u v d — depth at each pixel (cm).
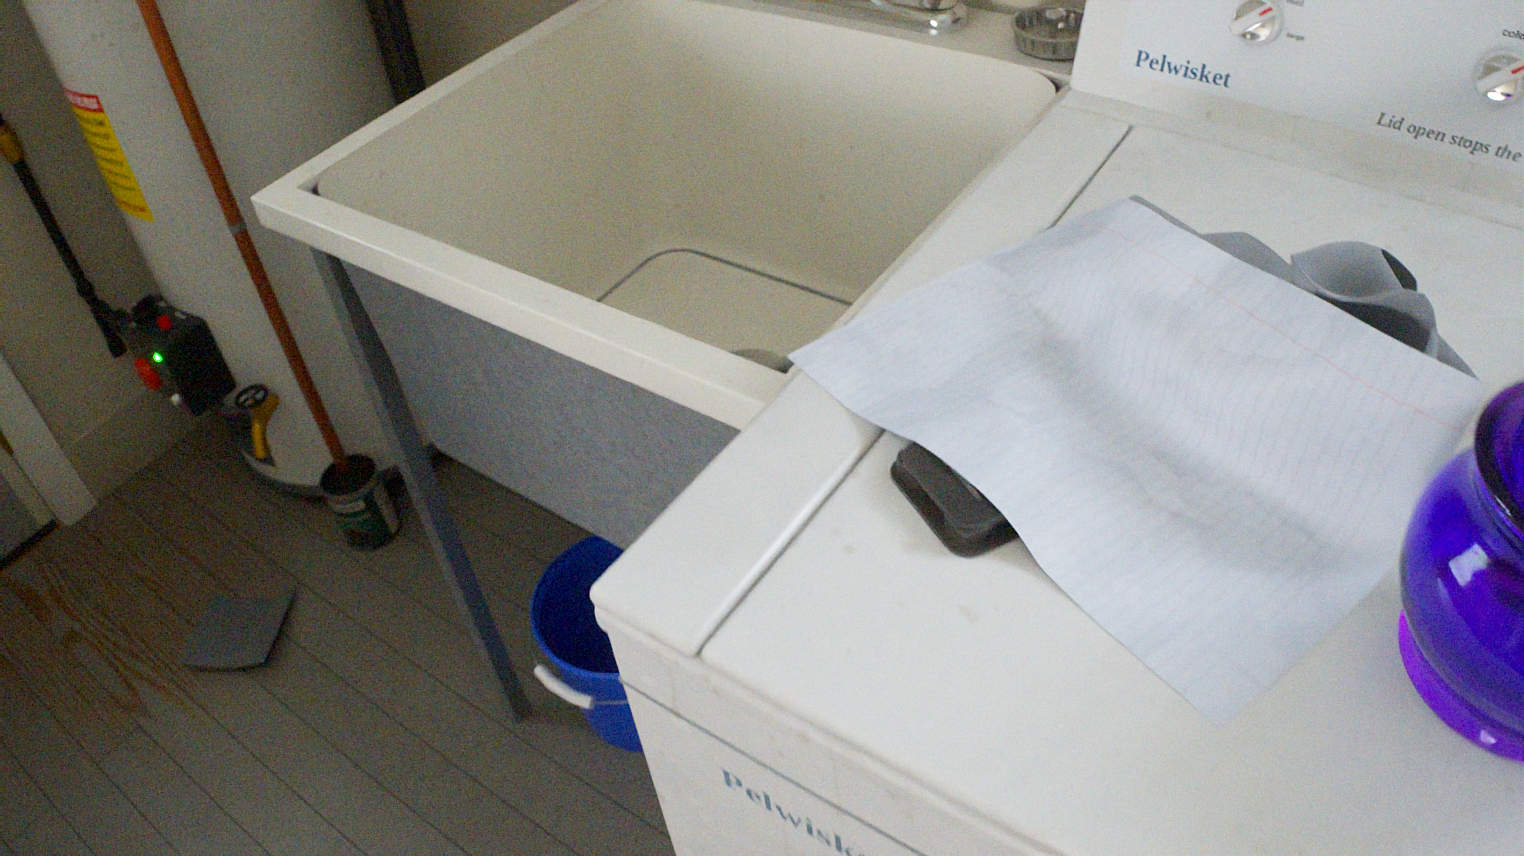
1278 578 44.8
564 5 144.3
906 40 101.4
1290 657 41.9
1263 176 67.7
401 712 155.1
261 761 150.7
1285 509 47.4
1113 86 77.0
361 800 144.8
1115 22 75.6
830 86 109.8
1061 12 95.3
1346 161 68.6
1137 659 43.0
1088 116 75.6
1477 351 53.7
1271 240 62.6
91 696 161.7
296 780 148.0
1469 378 40.3
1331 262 49.5
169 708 158.9
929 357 58.0
